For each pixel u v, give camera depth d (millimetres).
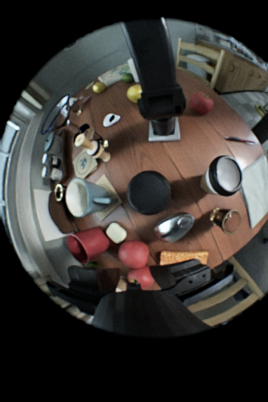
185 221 174
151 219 243
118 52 455
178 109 163
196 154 253
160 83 105
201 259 195
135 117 297
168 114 156
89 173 283
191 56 572
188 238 223
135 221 248
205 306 150
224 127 253
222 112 261
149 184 150
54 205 219
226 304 183
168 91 115
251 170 217
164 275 71
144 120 290
